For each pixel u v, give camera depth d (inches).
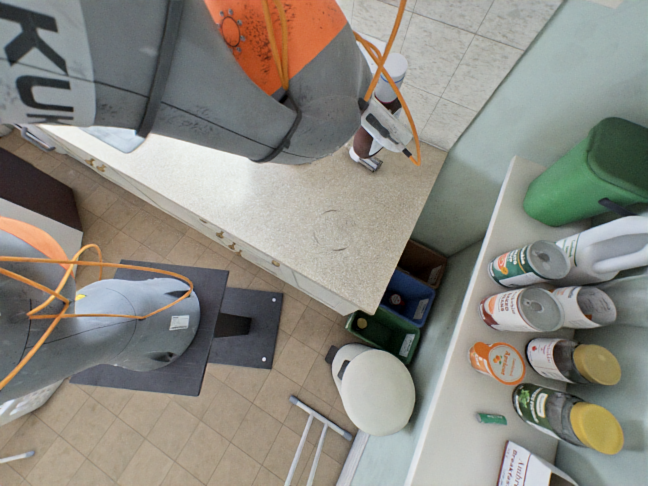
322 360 54.22
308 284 41.61
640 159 16.89
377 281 24.84
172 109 5.52
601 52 18.22
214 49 5.11
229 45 7.42
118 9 3.89
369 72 11.34
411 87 26.88
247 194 28.09
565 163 20.12
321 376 53.08
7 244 10.60
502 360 16.09
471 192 35.23
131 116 5.42
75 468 46.32
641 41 16.93
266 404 50.90
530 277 17.56
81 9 3.65
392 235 26.76
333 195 28.39
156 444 47.97
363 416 32.55
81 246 62.11
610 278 17.24
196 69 5.06
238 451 47.94
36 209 53.23
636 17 16.23
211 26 5.06
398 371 34.66
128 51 4.29
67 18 3.61
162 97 5.18
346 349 47.98
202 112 5.82
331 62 7.73
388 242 26.44
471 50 21.64
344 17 8.07
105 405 50.04
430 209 42.96
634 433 13.69
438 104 26.94
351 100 8.68
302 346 55.14
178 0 4.25
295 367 53.56
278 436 48.99
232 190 28.23
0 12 3.22
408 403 33.33
